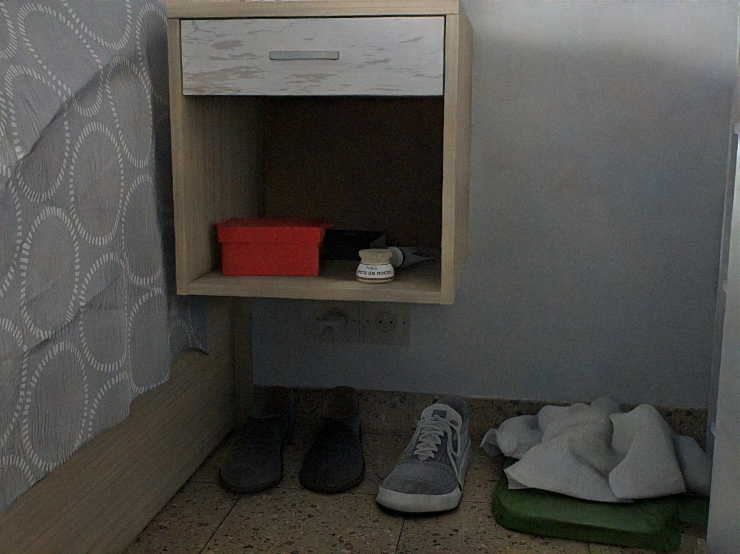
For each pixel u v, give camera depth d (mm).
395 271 1270
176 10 1108
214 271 1265
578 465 1221
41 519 919
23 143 837
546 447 1240
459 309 1525
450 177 1091
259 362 1604
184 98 1140
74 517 990
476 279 1511
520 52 1433
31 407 864
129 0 1137
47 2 997
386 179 1490
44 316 887
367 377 1575
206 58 1115
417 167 1477
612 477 1216
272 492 1313
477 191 1484
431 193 1481
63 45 990
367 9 1070
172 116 1135
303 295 1152
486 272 1506
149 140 1142
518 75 1439
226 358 1513
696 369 1477
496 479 1363
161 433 1235
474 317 1524
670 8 1384
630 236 1456
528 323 1510
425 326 1541
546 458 1225
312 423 1597
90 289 980
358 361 1572
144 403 1173
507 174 1471
